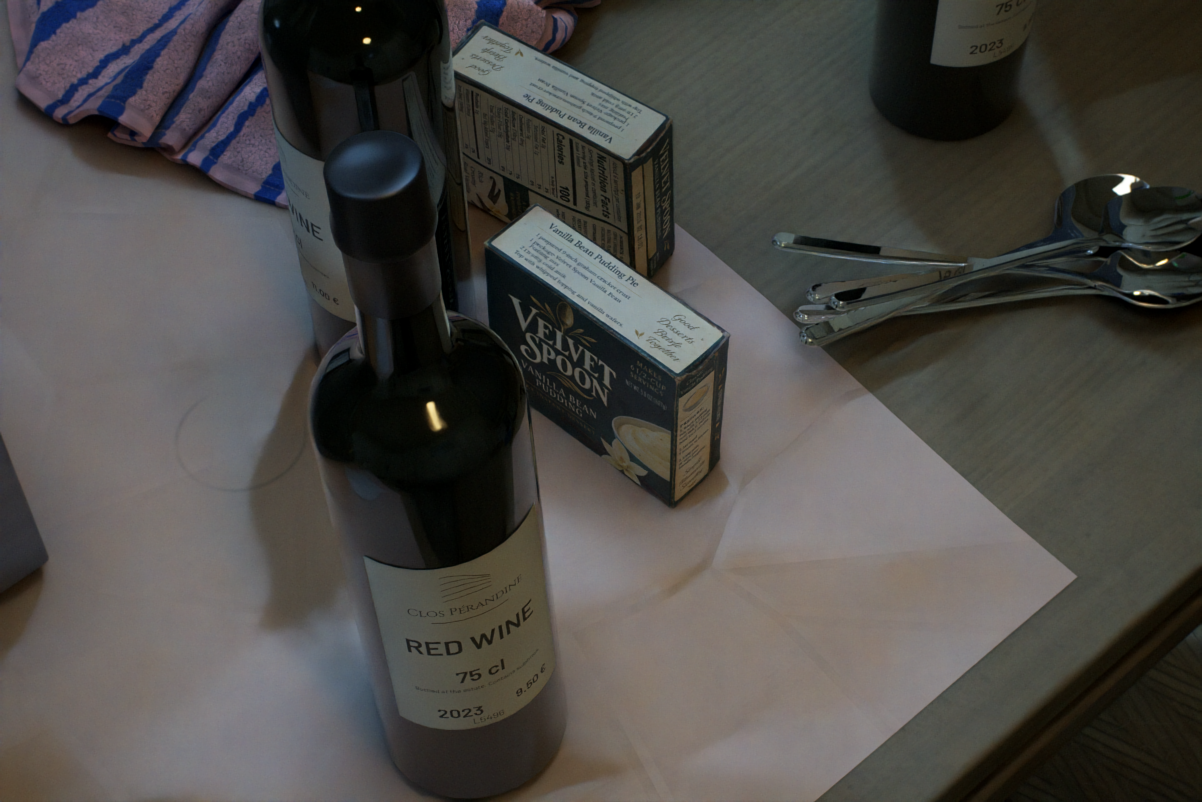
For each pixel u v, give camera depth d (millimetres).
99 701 891
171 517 945
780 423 968
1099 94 1088
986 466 952
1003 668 891
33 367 997
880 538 930
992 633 900
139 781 868
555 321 911
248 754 874
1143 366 984
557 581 921
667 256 1022
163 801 863
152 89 1061
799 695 885
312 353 998
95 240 1043
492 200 1031
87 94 1090
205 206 1055
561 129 960
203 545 936
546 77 978
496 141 995
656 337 886
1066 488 944
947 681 887
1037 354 989
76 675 898
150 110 1059
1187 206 1024
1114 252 1005
